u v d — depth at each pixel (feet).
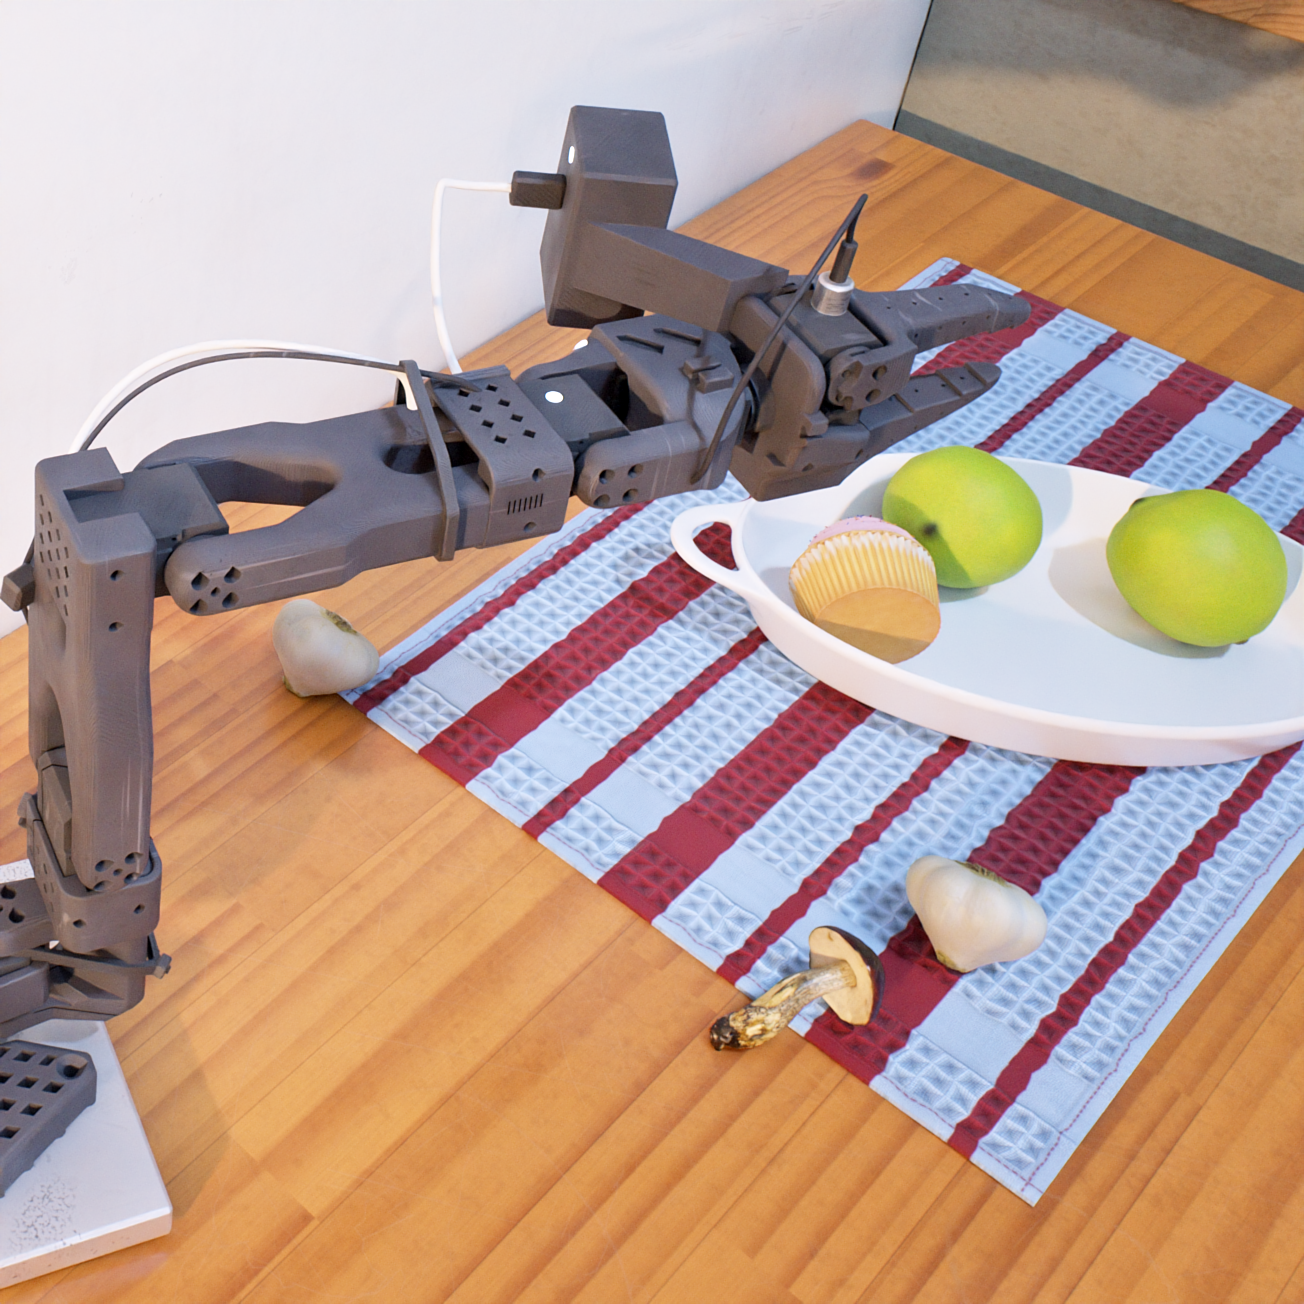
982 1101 2.403
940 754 2.851
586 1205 2.281
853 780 2.803
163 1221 2.197
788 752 2.840
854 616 2.883
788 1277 2.226
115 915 2.143
